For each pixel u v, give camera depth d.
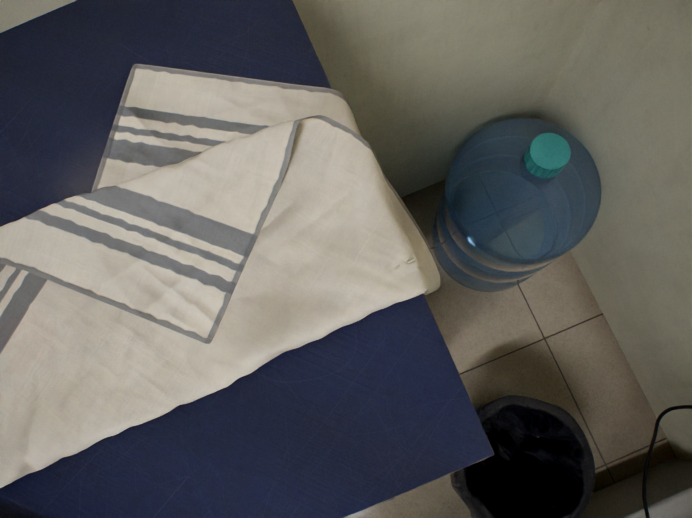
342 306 0.321
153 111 0.375
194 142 0.366
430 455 0.309
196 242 0.347
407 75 0.722
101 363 0.334
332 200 0.346
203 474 0.317
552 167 0.713
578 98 0.895
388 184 0.374
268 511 0.309
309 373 0.325
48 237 0.354
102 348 0.337
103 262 0.349
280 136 0.347
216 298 0.337
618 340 1.117
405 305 0.330
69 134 0.378
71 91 0.386
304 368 0.326
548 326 1.144
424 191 1.236
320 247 0.340
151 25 0.394
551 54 0.833
